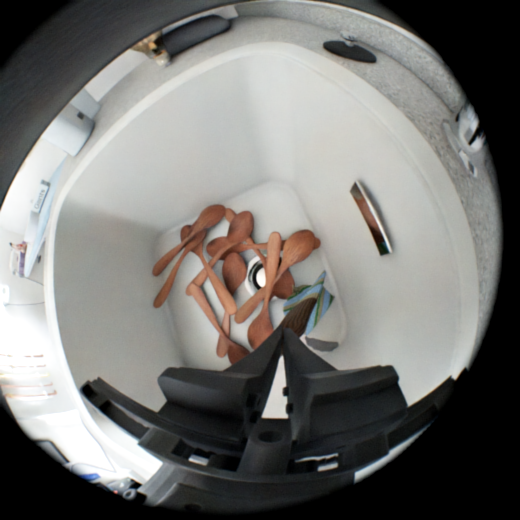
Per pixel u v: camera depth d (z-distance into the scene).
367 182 0.089
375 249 0.104
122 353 0.205
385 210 0.079
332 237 0.197
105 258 0.262
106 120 0.210
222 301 0.275
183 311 0.330
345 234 0.156
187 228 0.357
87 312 0.189
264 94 0.151
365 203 0.093
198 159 0.233
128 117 0.148
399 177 0.056
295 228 0.286
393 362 0.073
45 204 0.400
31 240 0.406
